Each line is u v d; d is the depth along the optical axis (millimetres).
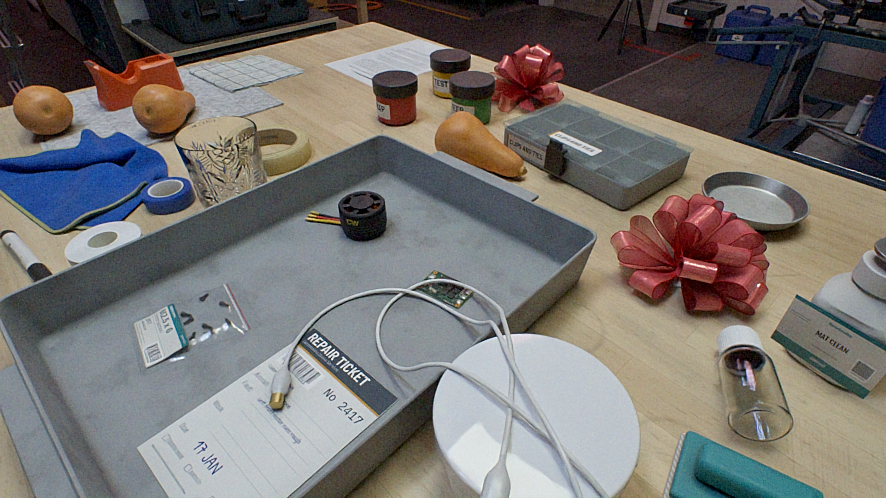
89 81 3275
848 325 354
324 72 925
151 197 561
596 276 481
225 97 824
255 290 463
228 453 337
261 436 346
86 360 400
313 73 922
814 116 2430
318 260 496
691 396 375
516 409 280
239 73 900
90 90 852
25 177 628
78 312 427
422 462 336
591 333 425
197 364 397
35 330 407
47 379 365
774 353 407
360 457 298
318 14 2254
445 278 471
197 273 482
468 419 284
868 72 3206
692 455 322
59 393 368
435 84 818
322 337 416
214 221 487
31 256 489
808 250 510
